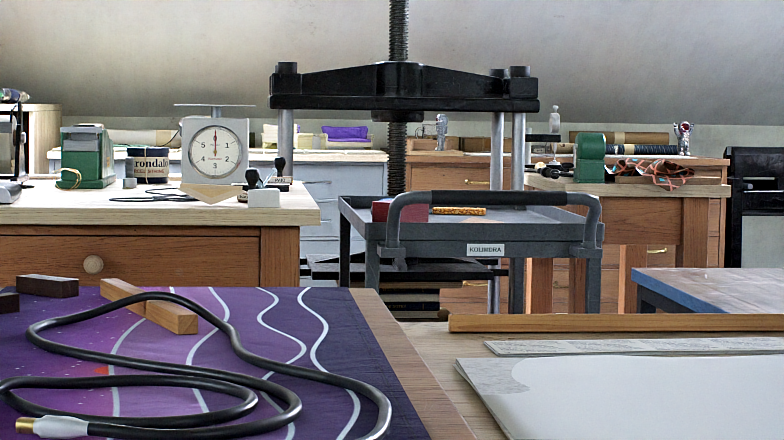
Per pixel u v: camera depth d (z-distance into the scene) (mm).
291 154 3480
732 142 6232
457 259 3697
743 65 5816
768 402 942
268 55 5608
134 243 2452
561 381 1006
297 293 1341
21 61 5565
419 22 5460
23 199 2573
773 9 5482
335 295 1330
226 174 3081
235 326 1136
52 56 5545
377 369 960
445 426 796
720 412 908
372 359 998
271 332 1109
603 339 1225
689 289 2441
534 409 913
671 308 2521
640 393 966
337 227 5152
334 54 5622
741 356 1117
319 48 5581
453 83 3634
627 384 999
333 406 840
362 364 978
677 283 2523
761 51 5732
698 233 3462
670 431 851
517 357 1131
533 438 834
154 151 3130
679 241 3481
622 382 1005
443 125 5204
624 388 984
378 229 2542
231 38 5496
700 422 877
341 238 3262
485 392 967
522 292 3317
